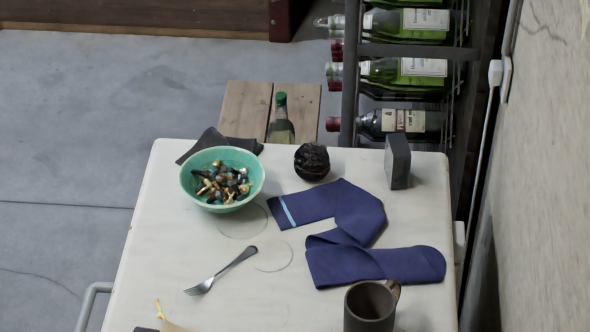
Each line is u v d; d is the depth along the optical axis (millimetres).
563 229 1264
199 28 3569
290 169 1820
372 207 1730
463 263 2173
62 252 2817
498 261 1795
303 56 3512
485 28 1767
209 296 1596
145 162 3099
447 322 1553
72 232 2875
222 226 1712
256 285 1612
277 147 1865
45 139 3184
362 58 2436
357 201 1743
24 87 3388
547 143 1399
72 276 2749
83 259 2796
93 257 2802
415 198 1761
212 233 1700
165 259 1656
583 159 1177
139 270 1638
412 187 1782
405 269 1615
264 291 1603
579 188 1189
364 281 1490
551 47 1408
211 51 3537
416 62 1998
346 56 1843
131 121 3249
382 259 1626
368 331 1450
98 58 3510
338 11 3723
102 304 2674
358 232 1673
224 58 3506
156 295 1598
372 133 2206
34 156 3123
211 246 1677
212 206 1664
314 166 1759
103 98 3340
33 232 2876
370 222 1694
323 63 3480
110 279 2740
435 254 1655
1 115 3276
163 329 1514
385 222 1706
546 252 1362
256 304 1583
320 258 1636
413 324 1551
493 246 1867
